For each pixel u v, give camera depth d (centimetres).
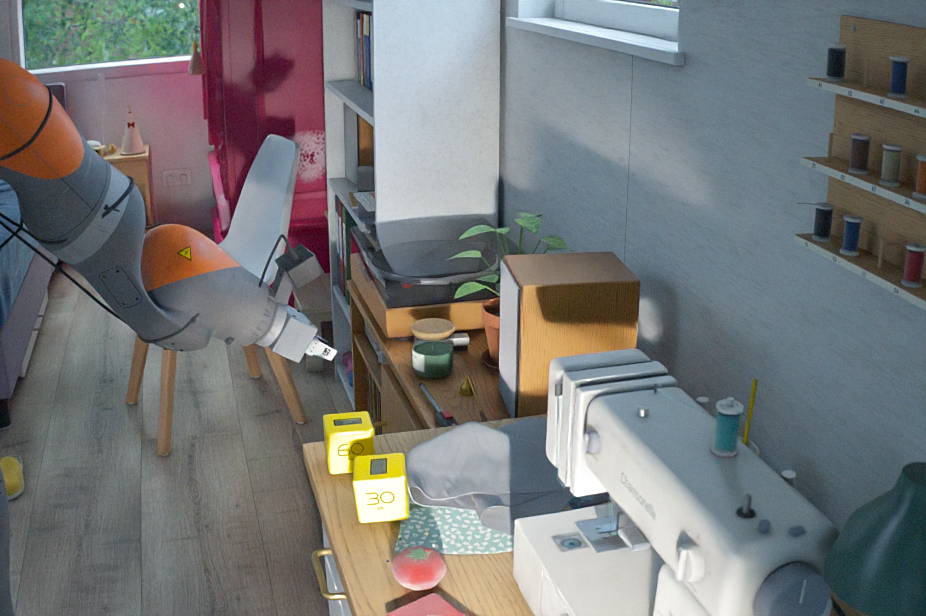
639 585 100.1
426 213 251.7
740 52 140.9
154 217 527.7
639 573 102.1
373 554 121.0
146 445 303.7
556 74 212.7
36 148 104.1
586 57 196.1
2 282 306.3
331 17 308.3
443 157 248.0
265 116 369.4
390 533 125.6
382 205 247.8
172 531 257.8
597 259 175.0
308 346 142.3
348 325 344.9
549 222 226.3
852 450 123.8
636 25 192.5
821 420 130.4
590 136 198.7
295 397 317.0
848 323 122.8
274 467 292.6
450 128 246.0
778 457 141.8
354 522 128.0
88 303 427.1
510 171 249.4
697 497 79.0
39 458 292.9
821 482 131.2
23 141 102.4
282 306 141.2
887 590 63.8
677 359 171.5
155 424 317.6
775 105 133.9
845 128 117.2
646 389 99.7
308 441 308.6
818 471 131.8
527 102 232.2
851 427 123.7
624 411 94.1
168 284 128.3
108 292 123.0
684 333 168.1
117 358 369.0
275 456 299.1
